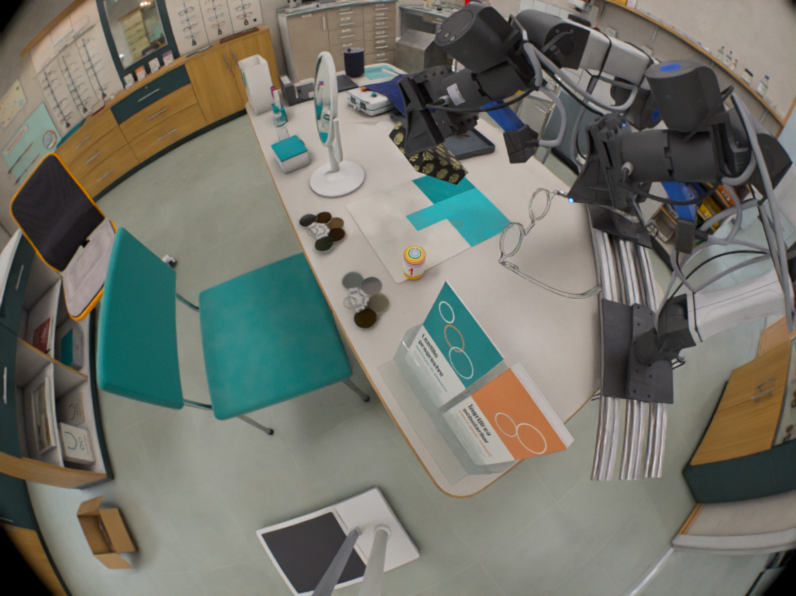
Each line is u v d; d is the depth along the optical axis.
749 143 0.103
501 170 0.740
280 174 0.712
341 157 0.527
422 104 0.328
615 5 1.110
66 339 0.896
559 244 0.615
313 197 0.665
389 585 0.708
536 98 1.066
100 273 0.808
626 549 0.689
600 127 0.237
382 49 2.455
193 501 0.802
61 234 0.706
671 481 0.836
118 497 0.684
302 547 0.731
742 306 0.221
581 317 0.522
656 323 0.374
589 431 1.038
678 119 0.153
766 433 0.413
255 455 0.965
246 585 0.622
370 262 0.573
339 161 0.543
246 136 2.109
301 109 0.911
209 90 1.877
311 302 0.822
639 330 0.457
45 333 0.686
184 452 0.917
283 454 0.982
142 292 0.515
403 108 0.855
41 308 0.771
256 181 1.784
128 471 0.787
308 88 0.992
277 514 0.843
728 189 0.157
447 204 0.659
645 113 0.311
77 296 0.729
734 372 0.984
